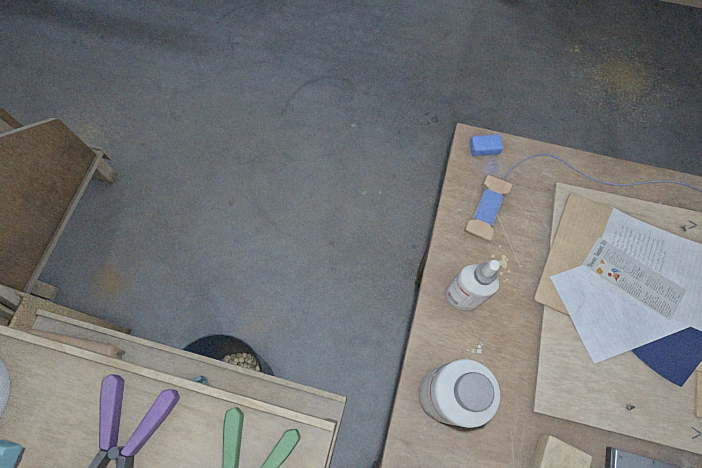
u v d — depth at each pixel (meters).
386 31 1.992
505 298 0.758
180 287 1.589
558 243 0.775
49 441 0.630
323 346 1.514
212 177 1.742
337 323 1.541
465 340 0.734
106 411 0.618
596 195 0.811
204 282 1.595
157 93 1.882
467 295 0.666
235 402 0.636
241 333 1.531
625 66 1.915
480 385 0.520
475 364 0.560
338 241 1.646
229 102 1.864
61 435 0.633
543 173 0.841
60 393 0.652
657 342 0.715
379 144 1.789
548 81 1.891
